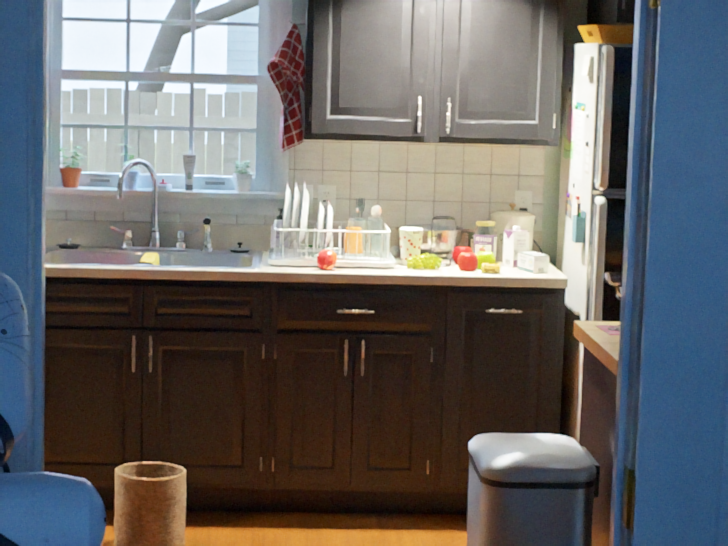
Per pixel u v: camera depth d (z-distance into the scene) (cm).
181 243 641.3
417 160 653.5
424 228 649.6
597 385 469.0
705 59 240.3
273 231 644.8
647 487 248.7
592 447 474.3
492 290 601.0
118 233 649.5
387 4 613.4
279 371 598.8
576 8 649.4
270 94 647.6
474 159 654.6
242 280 592.5
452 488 609.7
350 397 601.3
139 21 649.9
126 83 649.3
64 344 593.7
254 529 591.7
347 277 594.2
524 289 601.6
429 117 621.3
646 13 249.4
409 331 601.4
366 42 614.8
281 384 599.4
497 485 432.0
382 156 652.6
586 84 598.4
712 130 241.4
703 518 248.6
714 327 244.9
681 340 245.6
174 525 558.8
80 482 176.8
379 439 604.1
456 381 602.6
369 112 618.5
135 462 600.4
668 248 244.1
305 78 617.2
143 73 648.5
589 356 481.8
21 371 181.9
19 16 239.6
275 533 587.5
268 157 650.7
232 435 601.1
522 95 620.2
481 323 600.5
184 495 563.5
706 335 245.2
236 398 599.7
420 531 595.3
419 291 598.7
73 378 595.5
